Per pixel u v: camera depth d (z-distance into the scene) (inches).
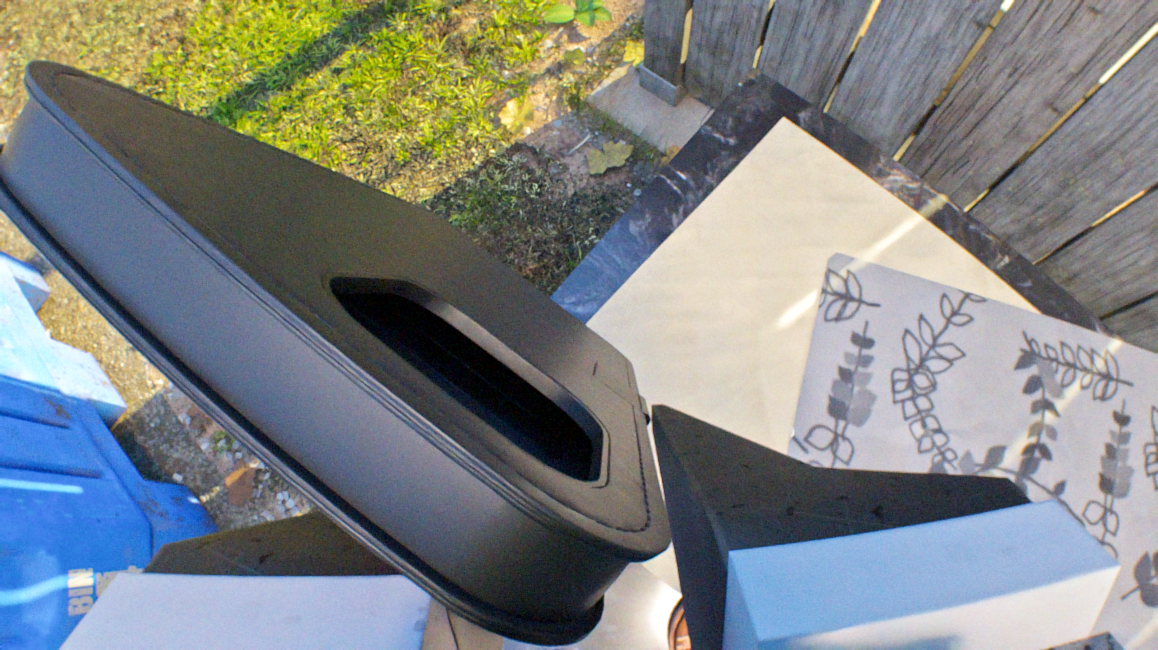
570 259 48.25
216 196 2.26
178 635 2.01
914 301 13.46
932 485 2.60
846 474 2.88
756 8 36.44
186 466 47.31
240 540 2.70
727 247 14.29
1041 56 24.54
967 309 13.27
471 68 54.28
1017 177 31.37
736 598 2.16
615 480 2.50
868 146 14.69
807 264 14.00
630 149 50.75
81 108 2.00
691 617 3.27
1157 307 29.20
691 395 13.47
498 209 50.44
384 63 55.96
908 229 13.99
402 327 4.05
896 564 2.07
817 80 37.83
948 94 30.85
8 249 55.53
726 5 38.11
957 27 27.03
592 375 4.66
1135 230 27.08
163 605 2.16
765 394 13.31
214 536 2.75
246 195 2.57
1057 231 31.80
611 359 6.57
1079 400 12.42
